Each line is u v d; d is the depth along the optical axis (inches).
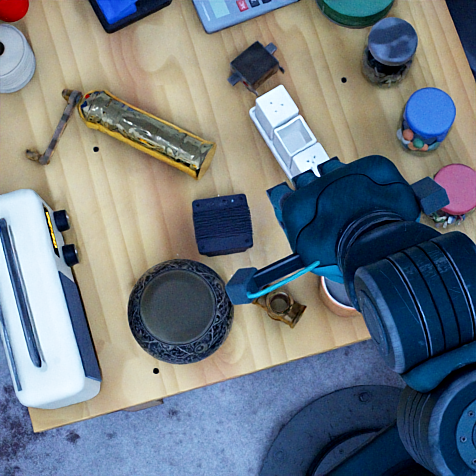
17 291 44.18
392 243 25.99
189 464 82.88
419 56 53.78
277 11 54.48
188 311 45.91
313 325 51.05
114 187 52.74
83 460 83.14
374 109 53.24
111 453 83.21
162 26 54.47
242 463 82.80
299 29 54.24
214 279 47.11
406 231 26.17
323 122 53.16
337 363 84.25
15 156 53.21
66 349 45.10
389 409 81.57
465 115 53.06
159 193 52.61
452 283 23.26
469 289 23.25
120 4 52.72
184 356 46.64
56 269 46.36
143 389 50.62
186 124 53.32
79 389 45.08
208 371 50.72
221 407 83.76
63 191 52.76
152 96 53.68
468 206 48.03
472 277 23.29
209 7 53.82
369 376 83.96
